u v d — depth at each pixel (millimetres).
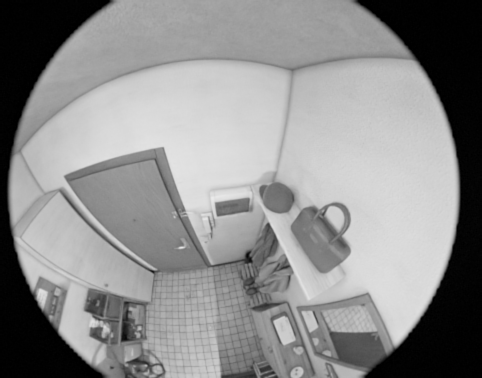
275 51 277
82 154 425
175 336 926
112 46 101
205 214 972
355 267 291
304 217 425
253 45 254
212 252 1507
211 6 82
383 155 196
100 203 644
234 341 952
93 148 441
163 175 682
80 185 504
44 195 337
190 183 775
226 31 178
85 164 468
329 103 331
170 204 814
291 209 644
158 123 503
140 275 1256
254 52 306
